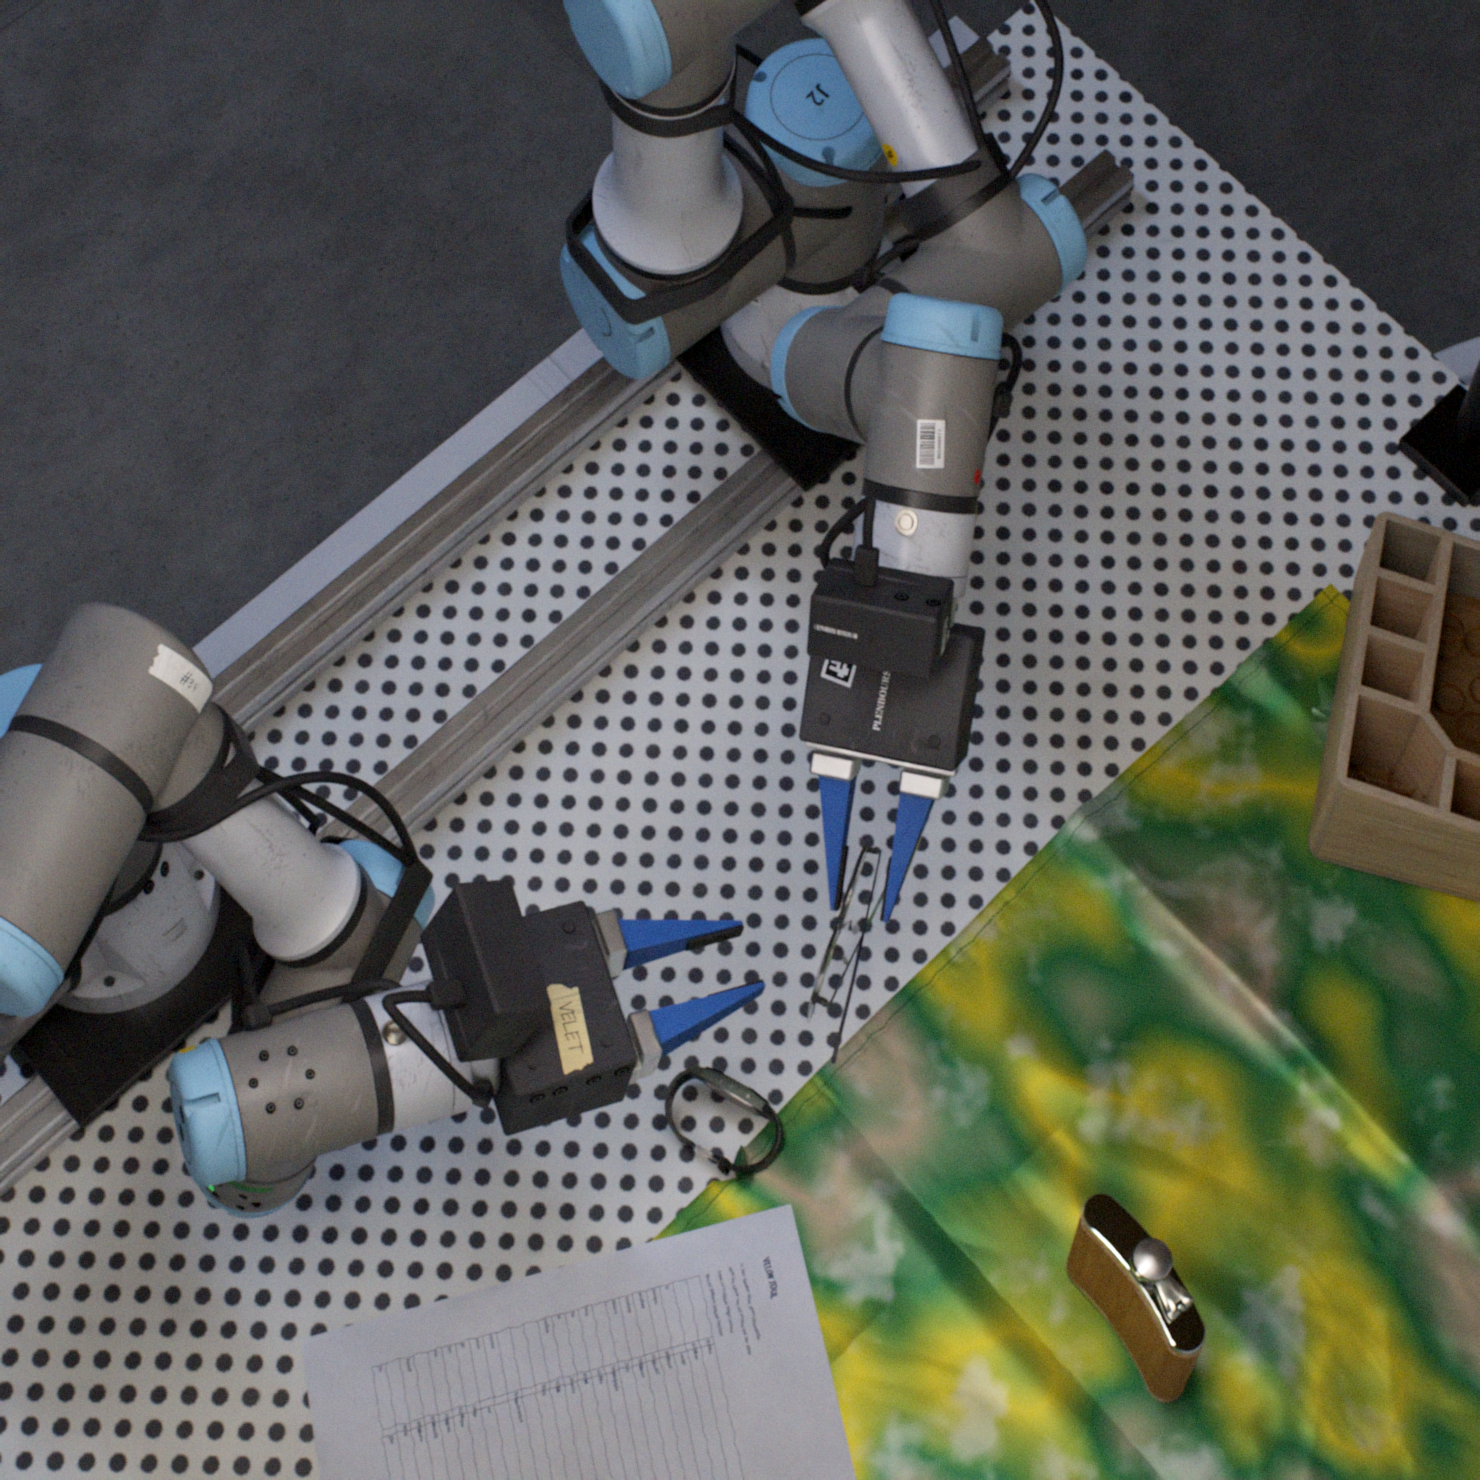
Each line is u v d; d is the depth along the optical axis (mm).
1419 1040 1704
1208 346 1916
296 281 2920
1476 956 1726
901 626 1384
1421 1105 1687
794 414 1550
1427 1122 1682
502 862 1753
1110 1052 1699
